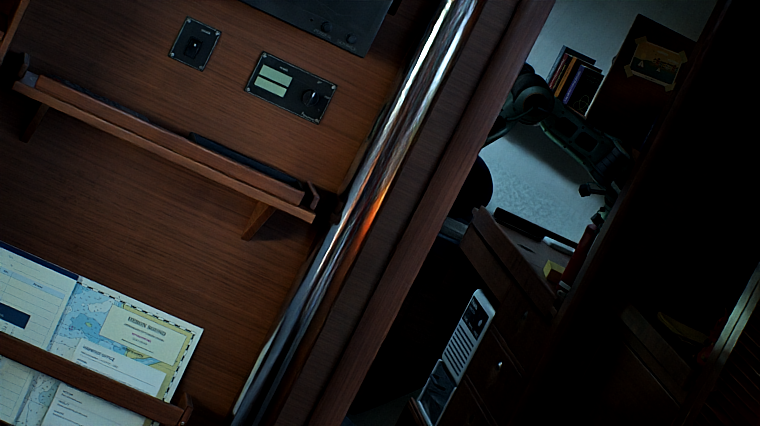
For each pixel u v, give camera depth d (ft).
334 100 11.085
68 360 10.972
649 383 15.475
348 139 11.145
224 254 11.191
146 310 11.187
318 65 11.029
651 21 20.560
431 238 11.297
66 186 10.980
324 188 11.187
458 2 10.737
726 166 16.652
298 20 10.722
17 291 11.024
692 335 16.455
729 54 16.439
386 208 11.263
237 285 11.241
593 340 16.827
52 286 11.054
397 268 11.308
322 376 11.429
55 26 10.777
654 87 20.721
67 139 10.923
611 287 16.744
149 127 10.554
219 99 10.993
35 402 11.158
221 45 10.929
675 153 16.563
